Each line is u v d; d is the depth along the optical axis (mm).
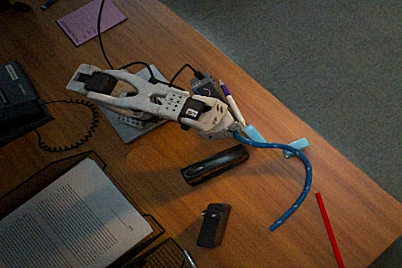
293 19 1686
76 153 722
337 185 682
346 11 1694
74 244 648
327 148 710
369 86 1545
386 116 1492
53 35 830
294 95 1540
